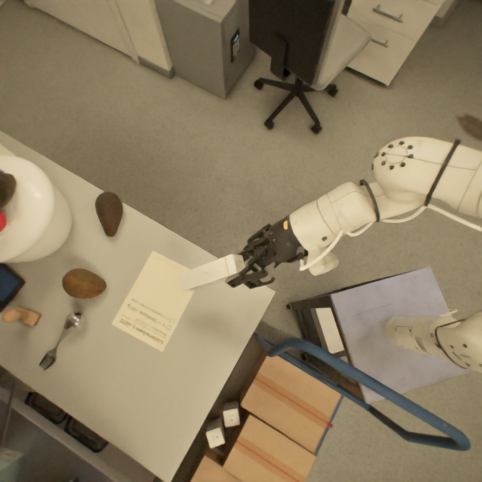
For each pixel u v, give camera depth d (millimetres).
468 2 2054
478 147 1806
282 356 1043
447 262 1648
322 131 1836
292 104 1881
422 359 800
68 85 1922
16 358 693
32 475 587
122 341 701
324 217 417
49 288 730
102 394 675
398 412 1479
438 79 1917
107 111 1877
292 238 446
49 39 2004
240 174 1774
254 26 1300
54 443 600
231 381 1340
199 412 666
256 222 1706
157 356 693
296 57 1265
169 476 638
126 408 668
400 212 404
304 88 1773
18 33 2015
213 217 1714
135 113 1872
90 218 770
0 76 1939
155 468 641
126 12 1609
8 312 645
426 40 1986
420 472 1421
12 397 619
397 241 1677
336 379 1015
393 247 1669
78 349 697
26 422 609
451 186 315
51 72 1945
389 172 352
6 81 1930
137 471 937
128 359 692
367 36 1441
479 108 1867
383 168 357
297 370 1190
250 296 723
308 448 1127
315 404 1162
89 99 1897
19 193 595
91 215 772
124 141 1828
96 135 1838
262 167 1783
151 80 1927
